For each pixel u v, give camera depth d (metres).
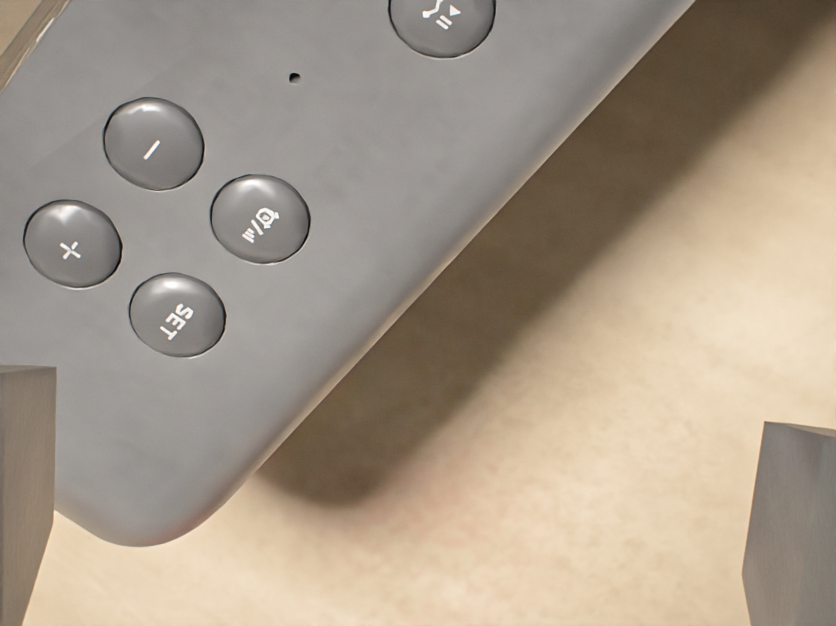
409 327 0.290
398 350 0.292
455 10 0.193
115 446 0.222
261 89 0.199
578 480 0.302
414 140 0.201
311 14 0.195
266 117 0.201
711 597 0.311
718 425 0.295
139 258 0.210
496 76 0.197
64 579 0.317
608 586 0.311
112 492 0.226
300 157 0.203
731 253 0.281
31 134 0.203
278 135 0.202
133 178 0.204
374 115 0.200
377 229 0.206
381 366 0.294
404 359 0.293
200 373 0.216
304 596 0.316
